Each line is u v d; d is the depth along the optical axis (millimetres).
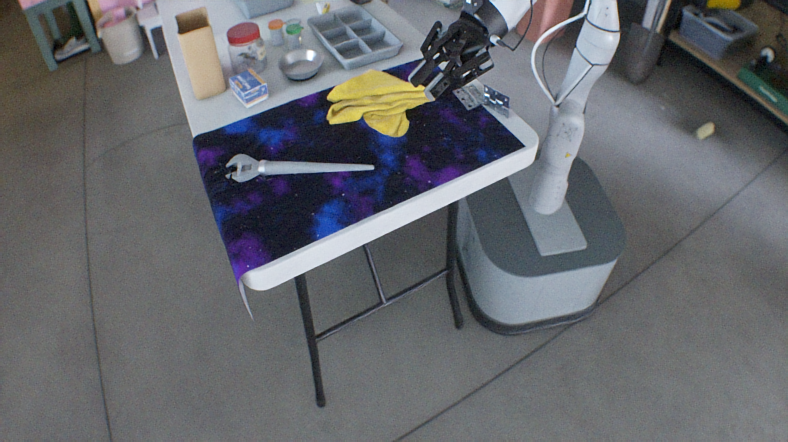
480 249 1307
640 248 1669
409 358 1385
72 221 1697
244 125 890
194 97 957
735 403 1265
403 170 811
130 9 2482
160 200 1781
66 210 1736
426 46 696
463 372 1359
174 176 1872
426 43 699
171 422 1218
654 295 1534
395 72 1015
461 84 659
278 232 717
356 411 1275
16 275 1509
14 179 1860
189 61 881
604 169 1946
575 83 1051
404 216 777
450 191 804
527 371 1361
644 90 2378
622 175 1926
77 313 1426
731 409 1253
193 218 1722
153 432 1194
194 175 1876
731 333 1428
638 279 1578
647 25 2455
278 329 1435
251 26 970
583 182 1451
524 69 2444
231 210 741
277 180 791
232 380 1317
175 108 2189
